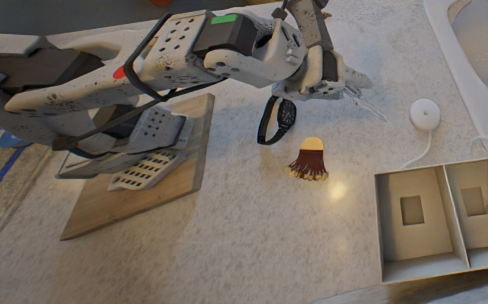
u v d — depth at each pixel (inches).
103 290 9.45
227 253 10.04
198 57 5.53
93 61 6.44
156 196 10.96
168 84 5.67
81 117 7.21
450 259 8.38
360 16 19.56
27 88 5.49
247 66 5.70
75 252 10.27
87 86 5.23
